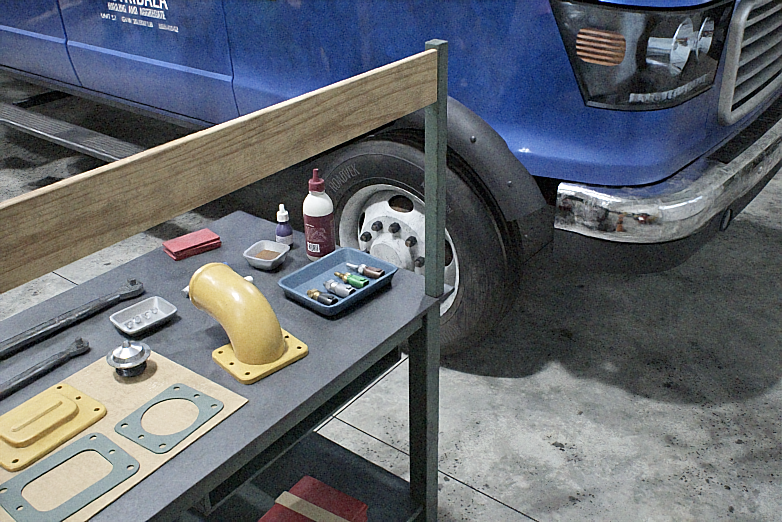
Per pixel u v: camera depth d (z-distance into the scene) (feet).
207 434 3.922
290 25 8.625
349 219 9.087
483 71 7.319
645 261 7.239
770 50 8.731
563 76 6.906
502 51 7.122
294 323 4.803
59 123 12.427
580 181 7.252
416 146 8.102
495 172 7.392
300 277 5.191
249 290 4.412
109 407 4.101
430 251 4.899
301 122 3.553
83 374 4.358
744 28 7.296
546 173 7.351
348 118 3.816
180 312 4.936
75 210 2.742
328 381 4.287
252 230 5.949
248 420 4.011
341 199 8.912
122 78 11.061
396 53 7.832
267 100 9.332
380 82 3.940
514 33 6.969
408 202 8.582
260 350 4.336
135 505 3.511
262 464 4.420
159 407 4.094
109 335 4.719
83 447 3.819
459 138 7.476
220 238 5.839
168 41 10.082
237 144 3.274
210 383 4.267
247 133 3.302
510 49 7.063
